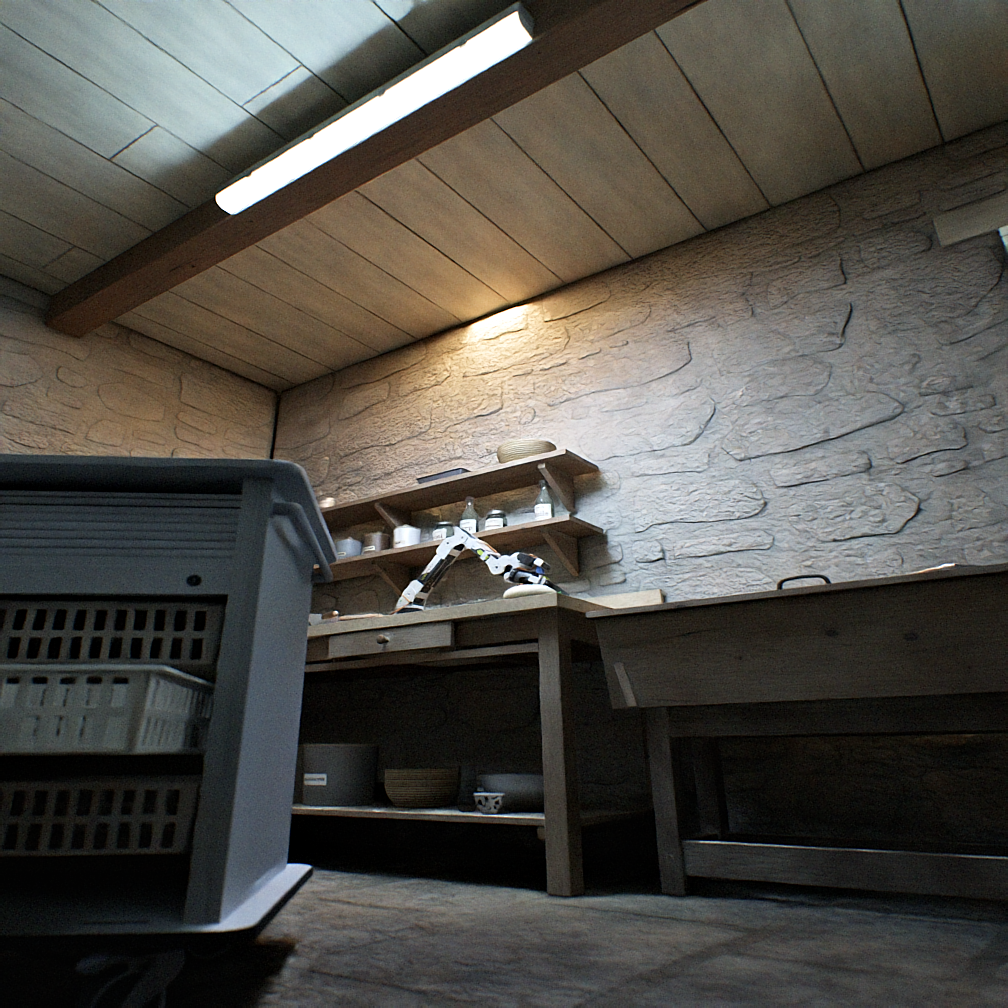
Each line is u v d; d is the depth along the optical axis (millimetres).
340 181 2677
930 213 2696
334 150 2555
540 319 3586
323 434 4197
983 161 2641
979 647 1687
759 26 2312
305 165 2619
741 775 2398
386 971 1248
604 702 2740
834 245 2860
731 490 2749
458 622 2397
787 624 1912
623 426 3104
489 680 3058
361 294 3638
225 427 4210
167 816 1127
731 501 2734
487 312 3789
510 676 3006
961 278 2547
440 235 3231
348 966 1281
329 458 4113
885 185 2824
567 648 2184
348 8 2250
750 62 2432
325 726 3460
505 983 1180
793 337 2813
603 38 2150
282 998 1110
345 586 3690
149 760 1561
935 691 1724
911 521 2380
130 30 2313
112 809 1125
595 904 1803
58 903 1145
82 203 3034
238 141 2731
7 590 1158
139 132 2691
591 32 2132
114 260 3334
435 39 2348
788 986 1153
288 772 1497
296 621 1542
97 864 1477
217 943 947
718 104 2588
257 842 1222
